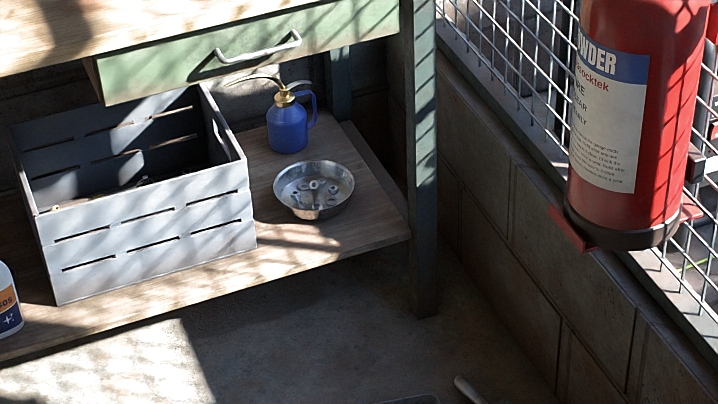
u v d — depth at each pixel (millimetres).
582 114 1563
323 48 1989
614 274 1946
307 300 2504
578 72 1547
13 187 2500
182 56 1901
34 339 2157
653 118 1516
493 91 2271
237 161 2182
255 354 2398
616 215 1612
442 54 2432
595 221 1634
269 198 2420
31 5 1875
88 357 2410
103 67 1862
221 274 2262
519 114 2215
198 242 2249
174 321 2474
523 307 2306
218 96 2554
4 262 2310
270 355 2394
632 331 1925
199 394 2327
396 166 2788
